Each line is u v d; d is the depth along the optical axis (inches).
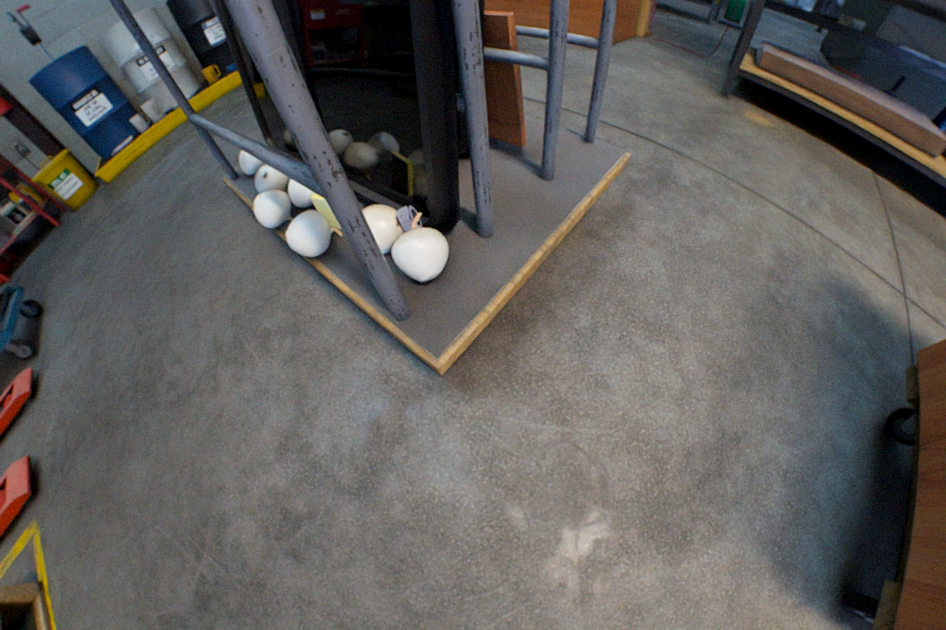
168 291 32.64
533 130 27.05
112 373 27.24
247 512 19.36
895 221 27.13
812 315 22.20
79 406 25.28
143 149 70.93
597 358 23.17
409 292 19.00
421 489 19.85
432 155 14.81
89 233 49.88
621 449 19.71
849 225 27.38
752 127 39.83
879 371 18.08
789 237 27.12
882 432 15.53
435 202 17.19
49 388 27.36
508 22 14.73
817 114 45.01
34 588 13.07
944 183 23.06
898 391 16.68
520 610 15.30
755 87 50.58
